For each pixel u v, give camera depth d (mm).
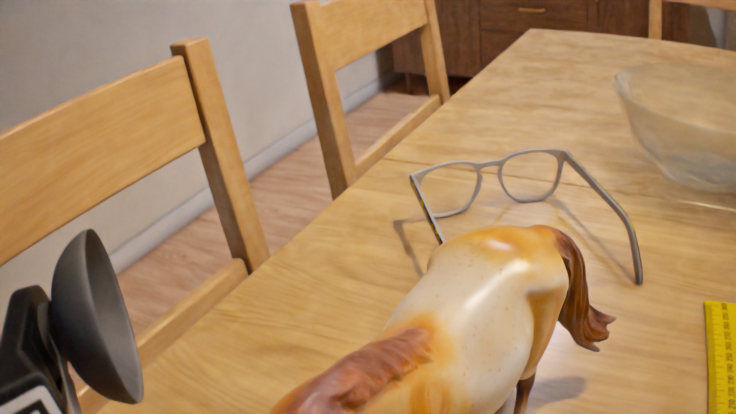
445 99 1028
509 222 448
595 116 639
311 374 321
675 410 256
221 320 373
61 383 107
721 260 363
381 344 141
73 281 99
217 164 544
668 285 350
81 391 423
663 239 399
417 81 3450
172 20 1883
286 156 2584
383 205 495
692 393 263
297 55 2582
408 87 3210
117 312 132
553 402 280
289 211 2106
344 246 442
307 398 107
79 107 412
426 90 3267
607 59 865
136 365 128
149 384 321
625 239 406
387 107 3057
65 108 401
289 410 104
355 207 497
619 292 352
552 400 281
